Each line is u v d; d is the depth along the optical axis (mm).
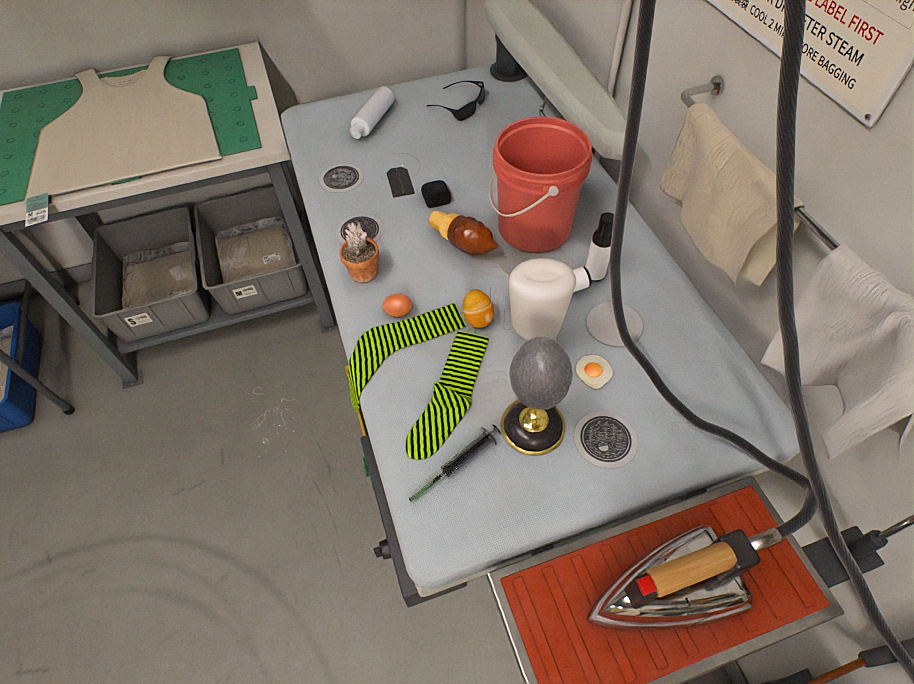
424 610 1616
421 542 834
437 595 942
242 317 2055
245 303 2032
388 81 2130
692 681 1502
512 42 1321
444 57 2129
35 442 1946
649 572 691
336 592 1649
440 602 1627
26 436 1960
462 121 1416
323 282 2326
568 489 874
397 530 856
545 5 1444
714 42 934
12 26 1636
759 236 831
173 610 1632
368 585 1657
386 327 1055
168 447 1923
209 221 2214
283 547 1725
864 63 698
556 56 1255
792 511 1080
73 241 2216
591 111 1136
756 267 895
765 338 1017
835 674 947
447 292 1103
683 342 1024
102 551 1732
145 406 2016
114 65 1796
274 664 1548
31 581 1687
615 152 1110
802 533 1071
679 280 1107
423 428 935
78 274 2327
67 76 1777
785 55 468
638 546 828
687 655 750
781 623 769
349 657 1553
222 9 1774
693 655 748
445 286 1112
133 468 1883
